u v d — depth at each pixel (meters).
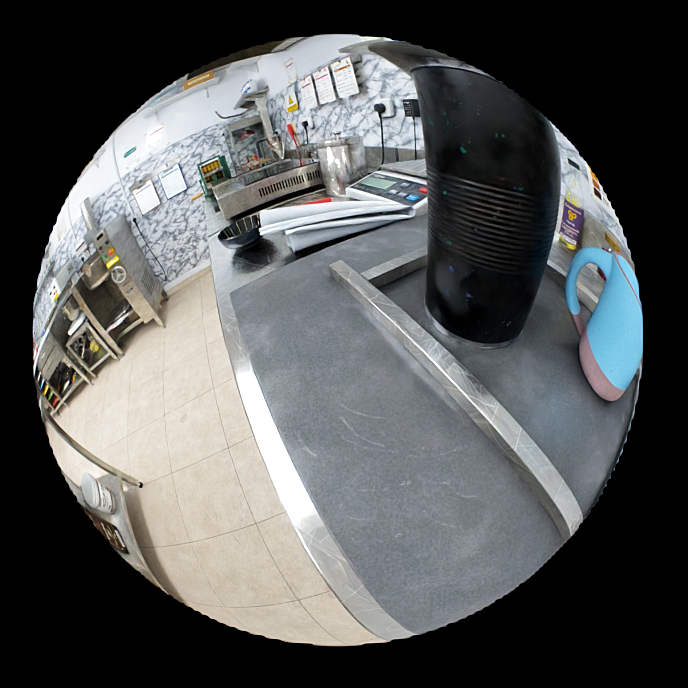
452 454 0.133
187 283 2.402
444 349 0.168
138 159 1.274
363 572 0.095
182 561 0.678
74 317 1.347
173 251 2.108
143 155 1.282
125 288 1.516
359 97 0.650
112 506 0.644
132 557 0.445
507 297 0.138
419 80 0.074
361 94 0.628
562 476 0.096
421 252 0.254
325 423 0.164
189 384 1.452
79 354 1.637
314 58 0.581
